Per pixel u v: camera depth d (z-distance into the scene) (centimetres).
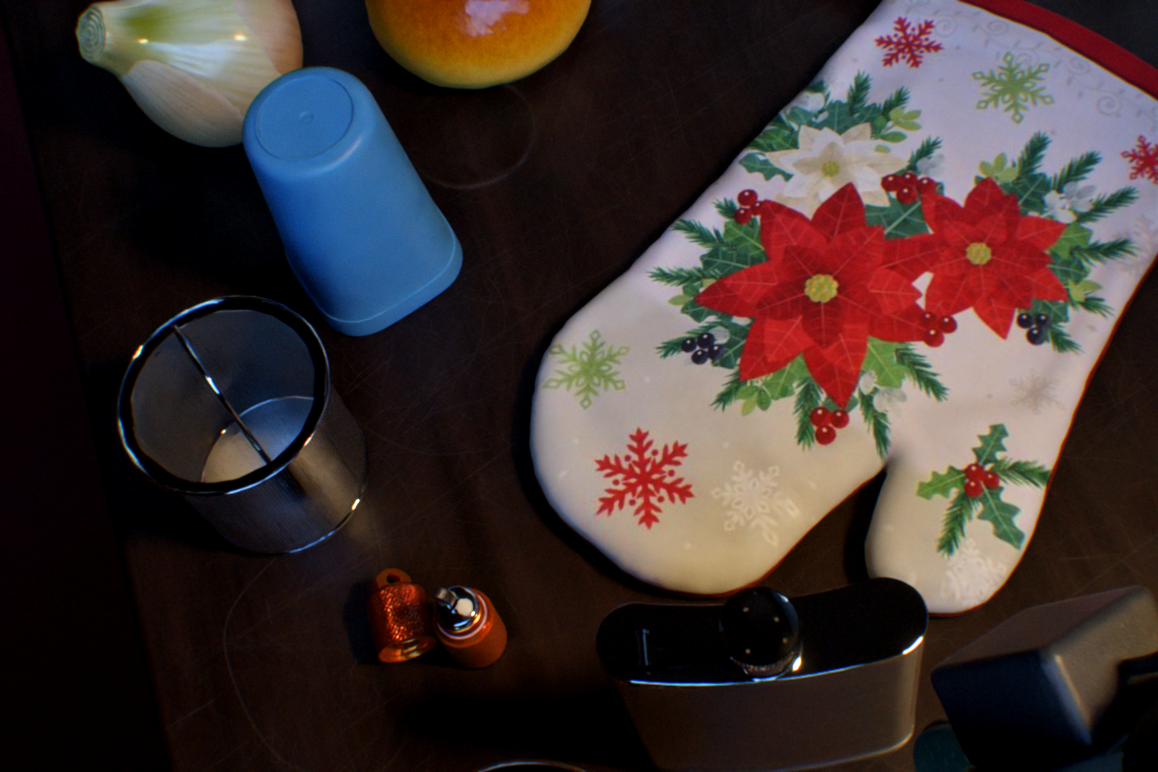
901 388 60.7
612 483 61.1
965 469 59.0
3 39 115.2
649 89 70.9
